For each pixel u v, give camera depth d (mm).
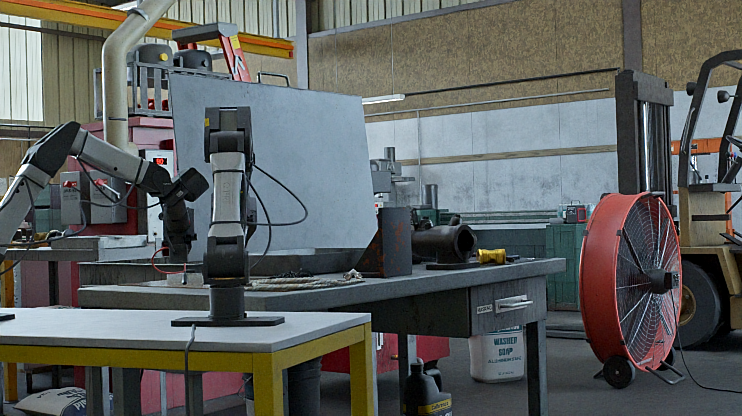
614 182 10805
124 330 1659
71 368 6808
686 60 10258
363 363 1799
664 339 5959
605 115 10859
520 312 2876
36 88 15481
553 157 11273
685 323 6712
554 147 11263
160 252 4411
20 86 15247
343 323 1703
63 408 4356
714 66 6633
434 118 12310
